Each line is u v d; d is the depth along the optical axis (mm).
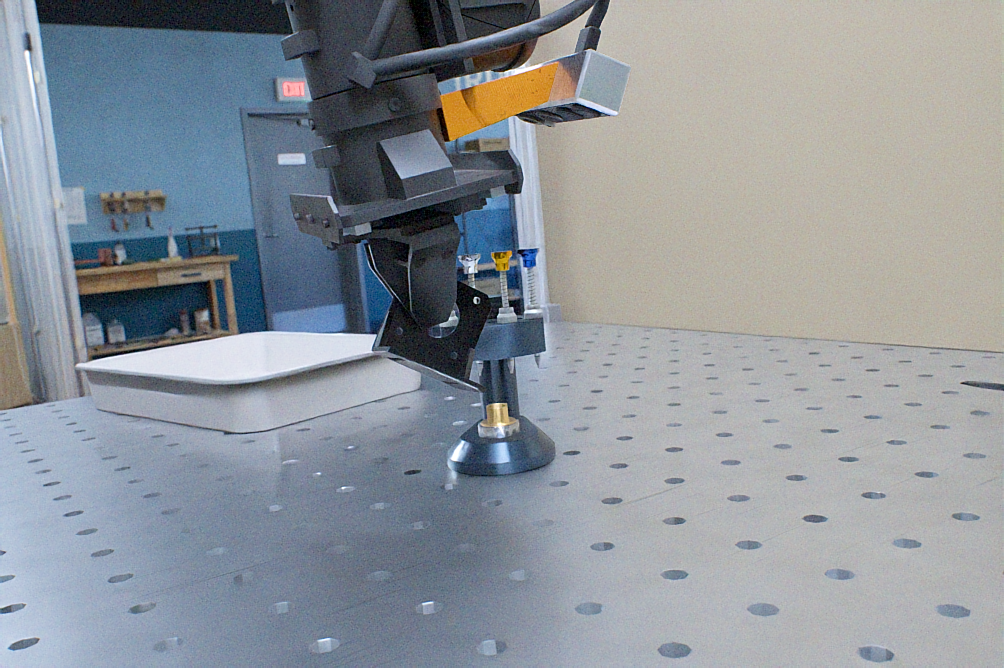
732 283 1108
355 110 403
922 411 660
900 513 461
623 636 356
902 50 885
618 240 1271
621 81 429
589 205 1313
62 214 7081
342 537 501
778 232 1039
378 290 8696
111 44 7223
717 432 652
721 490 522
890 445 582
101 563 495
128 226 7365
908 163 896
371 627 384
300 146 8378
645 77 1181
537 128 1389
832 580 390
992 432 591
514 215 7430
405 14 410
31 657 387
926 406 673
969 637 332
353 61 388
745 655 333
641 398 790
